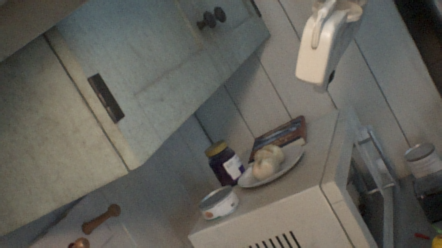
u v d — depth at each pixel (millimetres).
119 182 1078
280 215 1006
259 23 1346
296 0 1358
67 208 915
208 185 1424
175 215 1210
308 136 1285
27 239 809
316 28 559
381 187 1259
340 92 1408
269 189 1084
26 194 634
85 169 600
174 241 1160
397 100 1376
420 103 1364
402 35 1320
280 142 1286
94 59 589
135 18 745
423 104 1363
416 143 1400
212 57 929
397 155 1424
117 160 585
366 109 1405
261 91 1463
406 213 1250
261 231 1032
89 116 575
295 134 1279
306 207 984
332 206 967
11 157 621
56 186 618
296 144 1240
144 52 723
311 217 988
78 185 610
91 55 587
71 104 576
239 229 1046
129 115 602
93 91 565
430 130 1380
